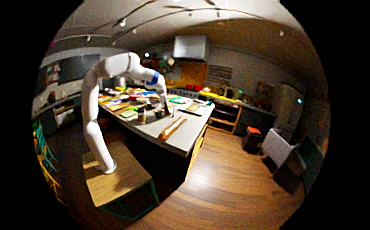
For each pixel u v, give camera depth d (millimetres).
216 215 592
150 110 871
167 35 2134
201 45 1984
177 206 736
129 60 302
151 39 2408
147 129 570
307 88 809
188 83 2894
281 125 1485
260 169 1170
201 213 645
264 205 472
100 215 276
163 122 682
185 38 2071
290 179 593
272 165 1171
